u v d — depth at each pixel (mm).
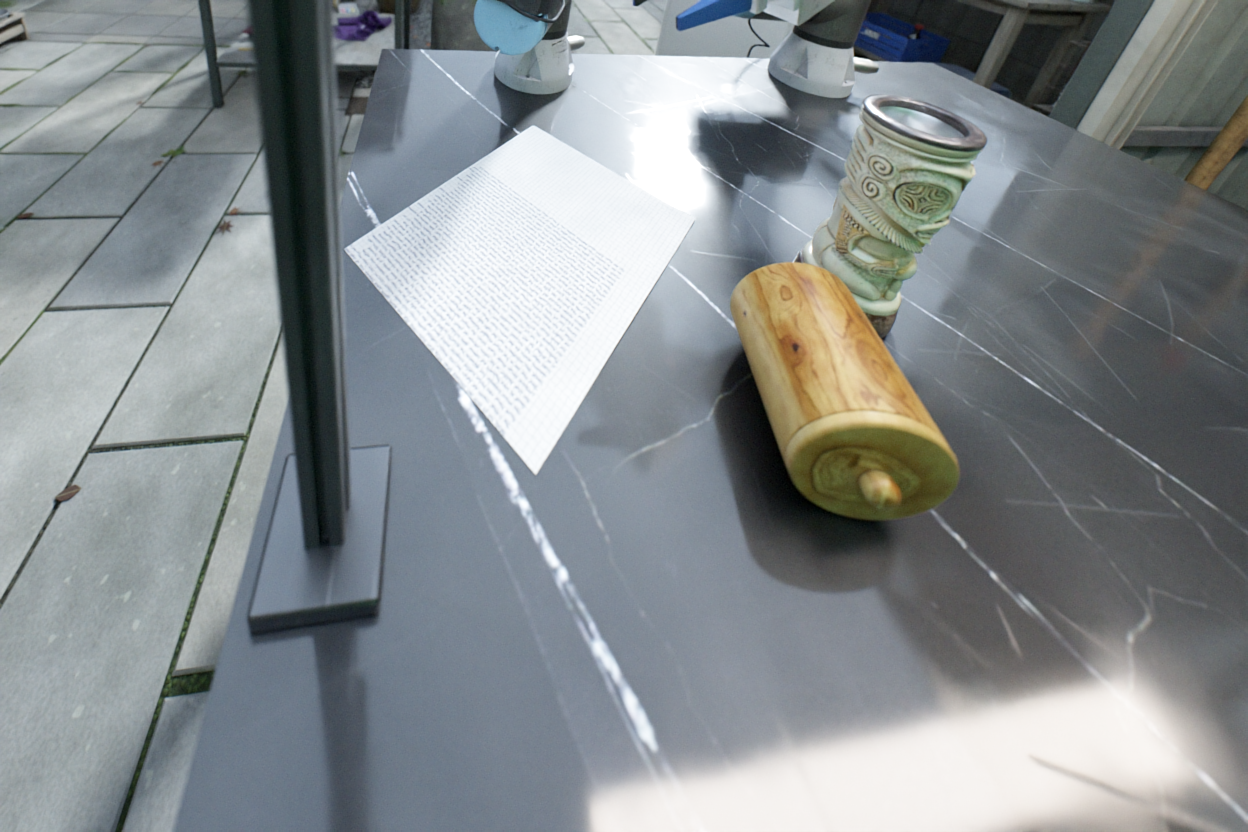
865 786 187
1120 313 410
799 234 464
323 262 163
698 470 278
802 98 738
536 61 670
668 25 2531
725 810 179
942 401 327
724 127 638
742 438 295
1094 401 337
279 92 139
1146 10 772
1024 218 517
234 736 185
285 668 200
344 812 172
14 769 599
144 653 690
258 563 228
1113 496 284
